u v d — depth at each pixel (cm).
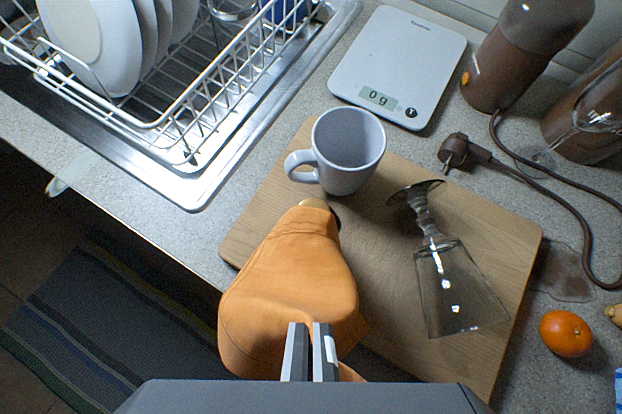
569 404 38.6
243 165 49.3
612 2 46.1
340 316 23.4
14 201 138.0
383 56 55.2
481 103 52.0
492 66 46.7
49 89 54.0
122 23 40.8
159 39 46.2
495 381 37.5
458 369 37.8
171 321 121.5
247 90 51.5
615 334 41.6
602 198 48.1
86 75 47.8
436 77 53.8
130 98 53.8
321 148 43.1
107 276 127.0
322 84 55.1
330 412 8.3
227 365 25.2
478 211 44.9
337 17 60.4
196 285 126.9
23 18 78.5
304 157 36.6
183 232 45.4
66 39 45.4
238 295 24.7
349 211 44.6
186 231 45.4
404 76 53.7
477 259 42.5
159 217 46.1
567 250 45.4
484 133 52.1
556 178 49.2
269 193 45.3
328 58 57.2
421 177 46.6
